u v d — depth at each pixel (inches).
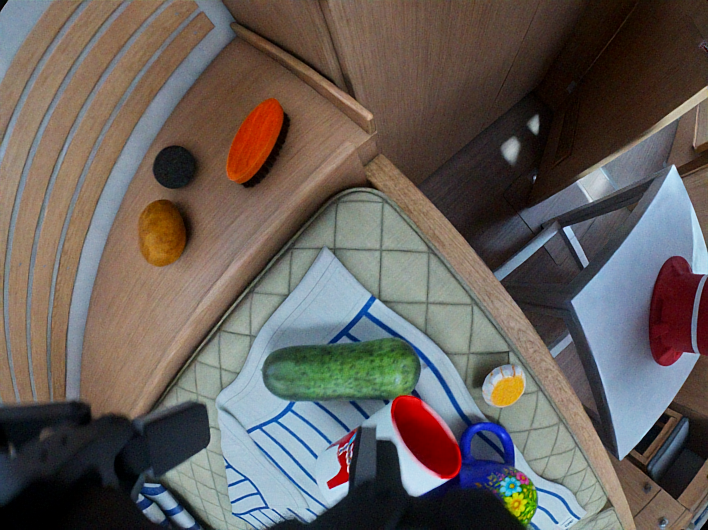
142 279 12.75
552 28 15.36
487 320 9.67
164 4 7.20
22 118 3.69
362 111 9.70
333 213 10.73
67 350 12.56
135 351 12.63
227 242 11.75
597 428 12.40
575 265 33.50
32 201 6.56
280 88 12.03
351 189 11.03
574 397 10.17
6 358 5.45
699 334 5.23
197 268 11.98
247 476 10.00
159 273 12.48
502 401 7.89
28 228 6.80
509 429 8.71
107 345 13.33
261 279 11.25
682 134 24.01
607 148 15.59
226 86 12.77
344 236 10.49
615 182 32.27
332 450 7.06
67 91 5.65
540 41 17.04
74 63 5.06
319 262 10.24
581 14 14.72
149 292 12.56
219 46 13.01
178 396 11.46
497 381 7.84
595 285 10.52
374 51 9.05
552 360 10.70
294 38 8.94
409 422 8.16
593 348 10.24
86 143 8.79
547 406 8.72
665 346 8.41
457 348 9.47
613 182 32.37
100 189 11.47
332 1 5.68
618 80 13.62
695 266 8.34
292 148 11.56
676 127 27.33
